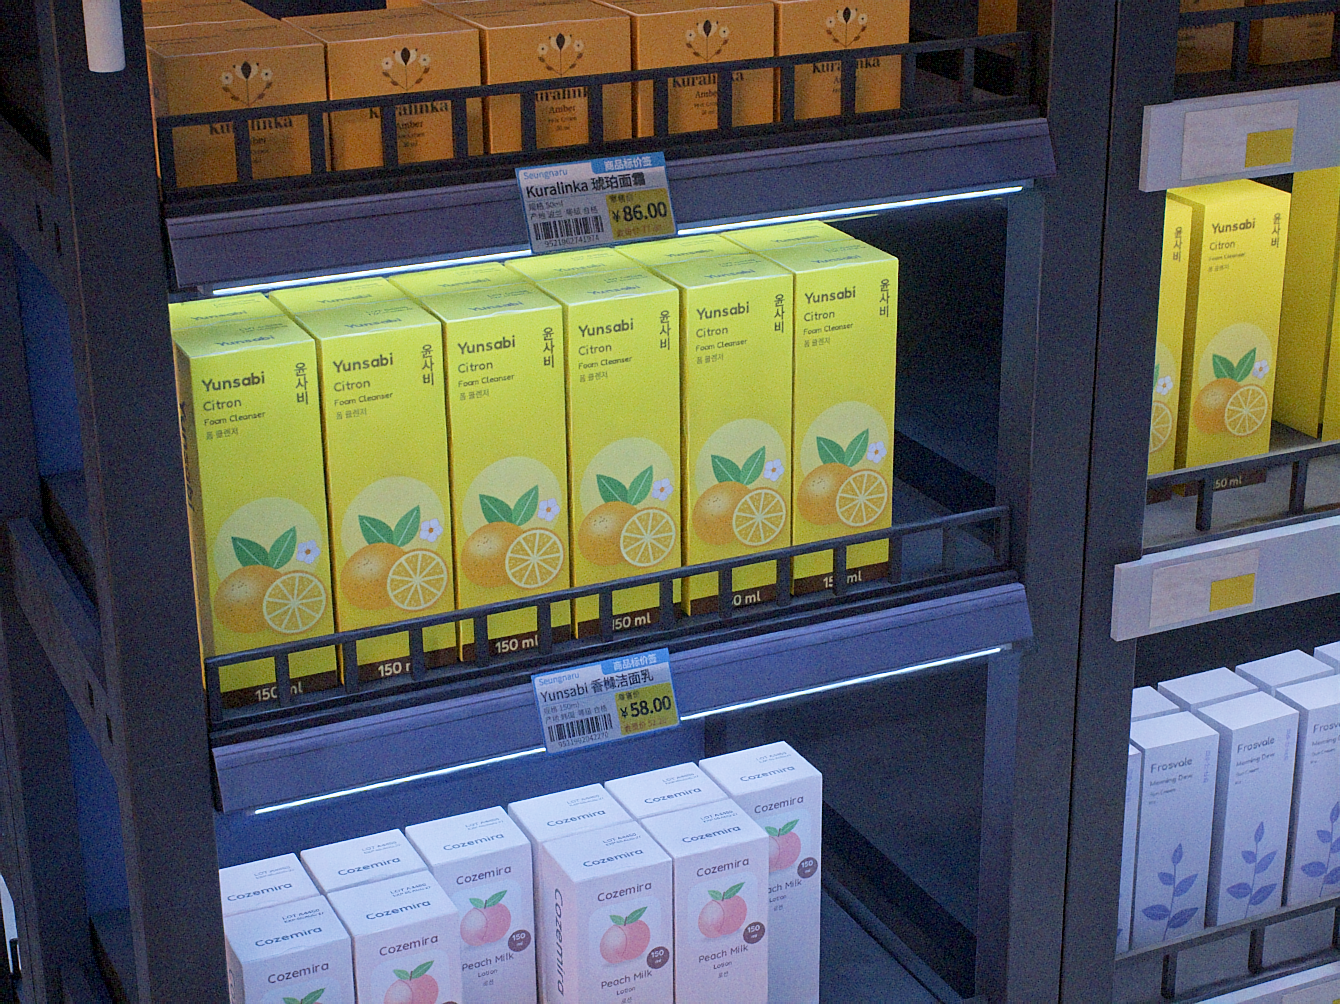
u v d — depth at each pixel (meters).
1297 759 1.432
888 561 1.189
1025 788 1.258
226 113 0.967
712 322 1.119
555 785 1.589
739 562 1.146
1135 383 1.201
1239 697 1.431
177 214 0.966
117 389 0.975
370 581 1.086
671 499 1.142
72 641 1.191
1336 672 1.482
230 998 1.161
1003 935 1.293
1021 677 1.233
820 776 1.296
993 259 1.613
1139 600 1.242
